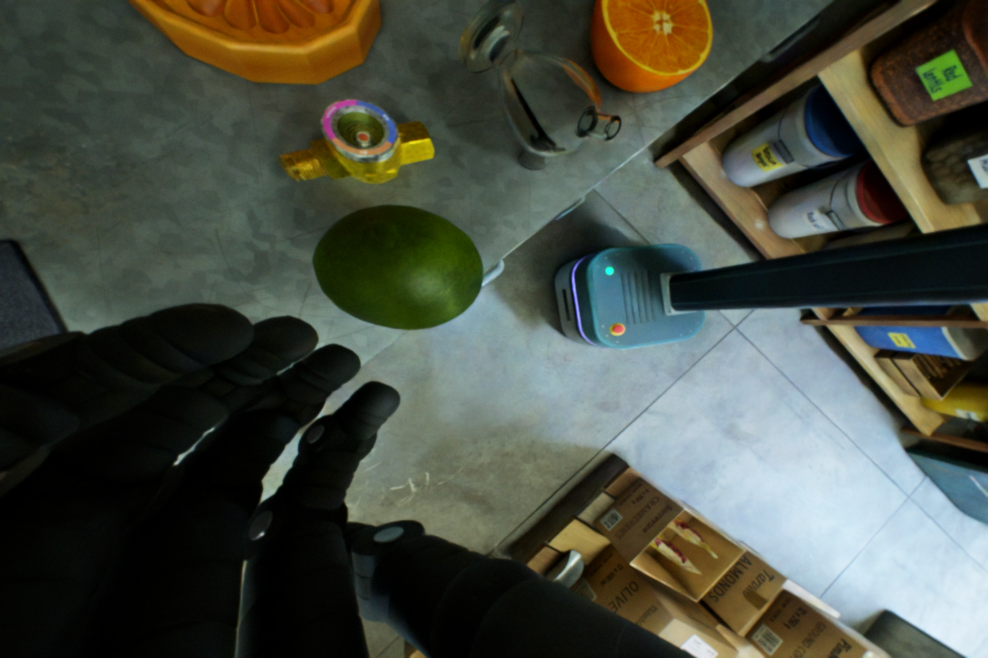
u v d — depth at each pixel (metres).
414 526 0.080
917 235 0.468
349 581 0.060
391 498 1.049
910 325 1.105
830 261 0.556
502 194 0.189
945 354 1.182
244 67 0.144
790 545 1.553
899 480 1.710
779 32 0.224
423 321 0.132
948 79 0.640
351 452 0.083
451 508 1.104
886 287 0.499
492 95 0.182
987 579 2.050
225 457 0.064
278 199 0.162
